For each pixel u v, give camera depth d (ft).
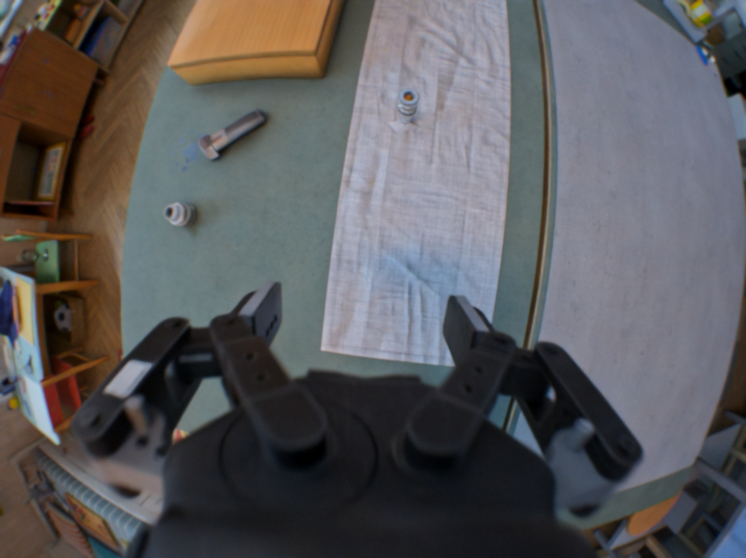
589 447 0.196
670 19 1.160
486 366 0.254
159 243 1.323
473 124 1.278
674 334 1.343
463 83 1.262
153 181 1.300
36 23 1.396
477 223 1.310
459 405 0.196
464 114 1.274
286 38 1.018
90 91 3.581
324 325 1.344
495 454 0.185
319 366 1.361
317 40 1.023
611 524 4.206
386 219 1.310
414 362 1.358
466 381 0.233
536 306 1.348
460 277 1.327
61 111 2.664
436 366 1.359
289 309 1.343
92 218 3.773
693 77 1.201
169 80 1.257
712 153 1.250
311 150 1.293
